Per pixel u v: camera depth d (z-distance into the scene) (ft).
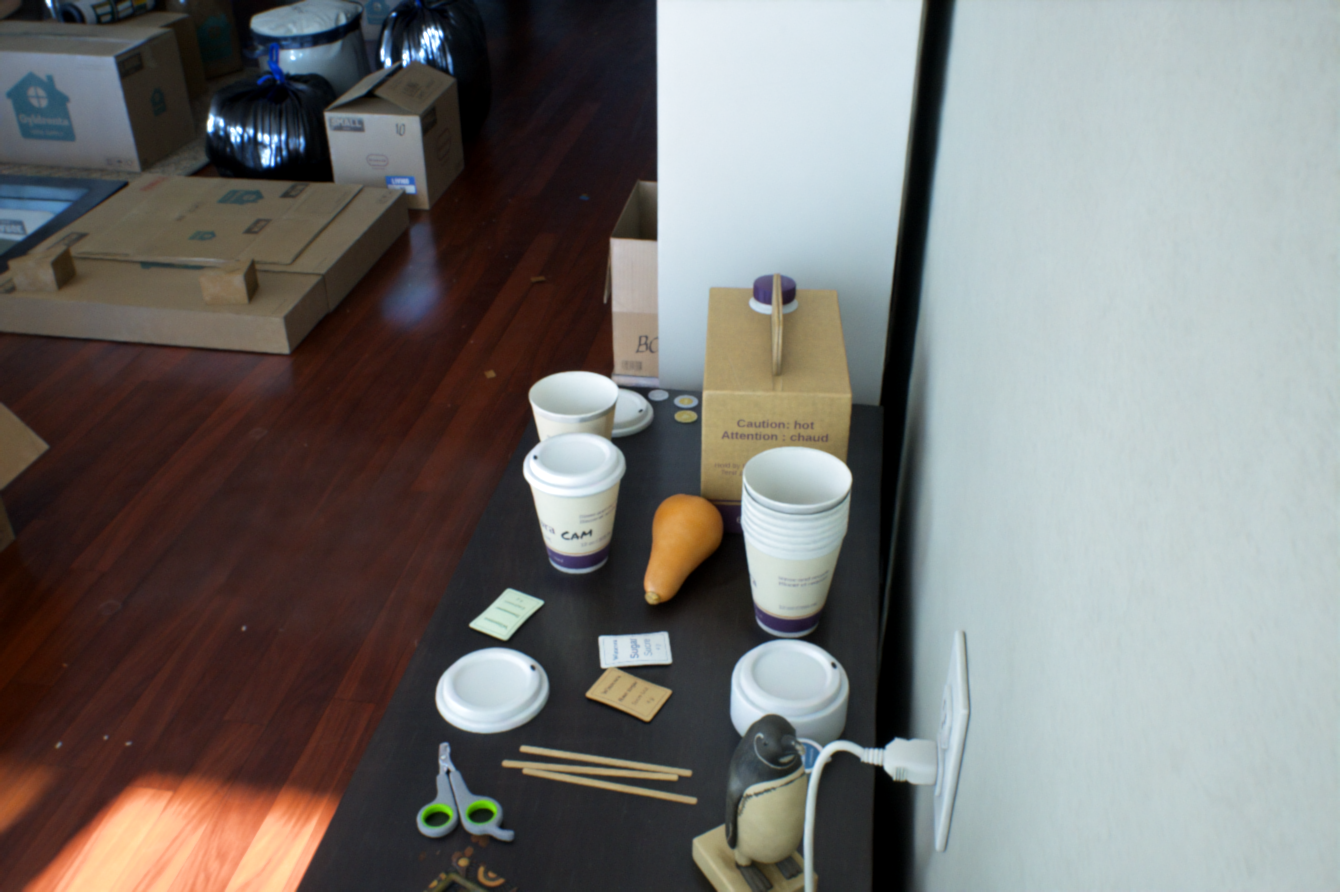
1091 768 1.229
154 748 6.738
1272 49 0.867
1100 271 1.396
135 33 14.547
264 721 6.912
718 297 4.367
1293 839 0.709
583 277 11.996
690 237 4.806
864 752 2.442
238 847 6.170
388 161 13.270
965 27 3.716
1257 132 0.884
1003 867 1.707
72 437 9.479
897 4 4.232
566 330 11.028
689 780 3.174
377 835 3.024
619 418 4.646
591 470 3.697
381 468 9.112
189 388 10.129
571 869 2.938
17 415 9.759
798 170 4.595
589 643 3.623
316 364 10.482
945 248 3.752
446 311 11.355
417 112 12.976
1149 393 1.128
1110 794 1.144
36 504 8.715
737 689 3.280
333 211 12.325
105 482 8.952
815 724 3.201
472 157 14.967
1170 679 0.983
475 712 3.315
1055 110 1.827
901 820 3.544
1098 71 1.513
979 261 2.724
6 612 7.713
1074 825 1.284
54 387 10.142
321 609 7.739
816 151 4.547
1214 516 0.906
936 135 4.699
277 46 13.626
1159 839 0.975
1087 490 1.364
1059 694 1.422
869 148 4.509
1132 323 1.219
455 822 3.033
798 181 4.618
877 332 4.892
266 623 7.625
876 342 4.915
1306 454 0.740
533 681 3.413
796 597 3.532
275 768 6.615
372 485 8.921
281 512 8.633
